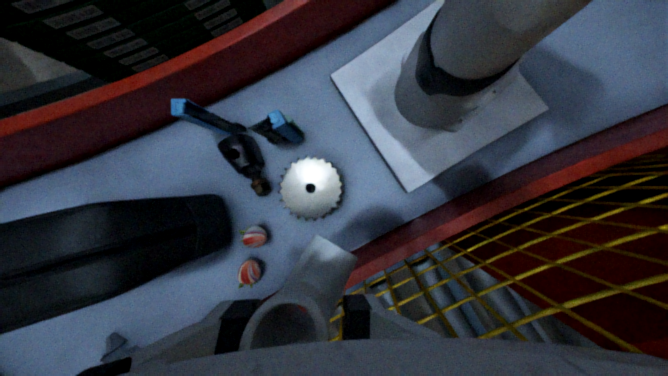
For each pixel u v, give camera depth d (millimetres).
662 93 390
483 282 567
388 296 577
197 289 413
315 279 85
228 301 83
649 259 221
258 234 376
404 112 385
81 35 614
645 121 355
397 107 395
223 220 386
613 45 398
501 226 507
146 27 641
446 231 307
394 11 424
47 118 348
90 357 416
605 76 395
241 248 413
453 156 386
